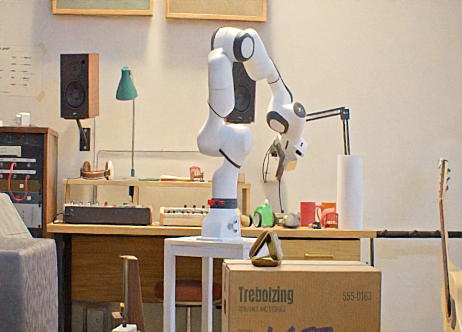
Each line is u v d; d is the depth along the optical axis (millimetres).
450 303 5164
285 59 5296
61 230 4444
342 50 5325
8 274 3066
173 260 4105
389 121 5343
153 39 5234
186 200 5237
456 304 4903
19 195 4608
